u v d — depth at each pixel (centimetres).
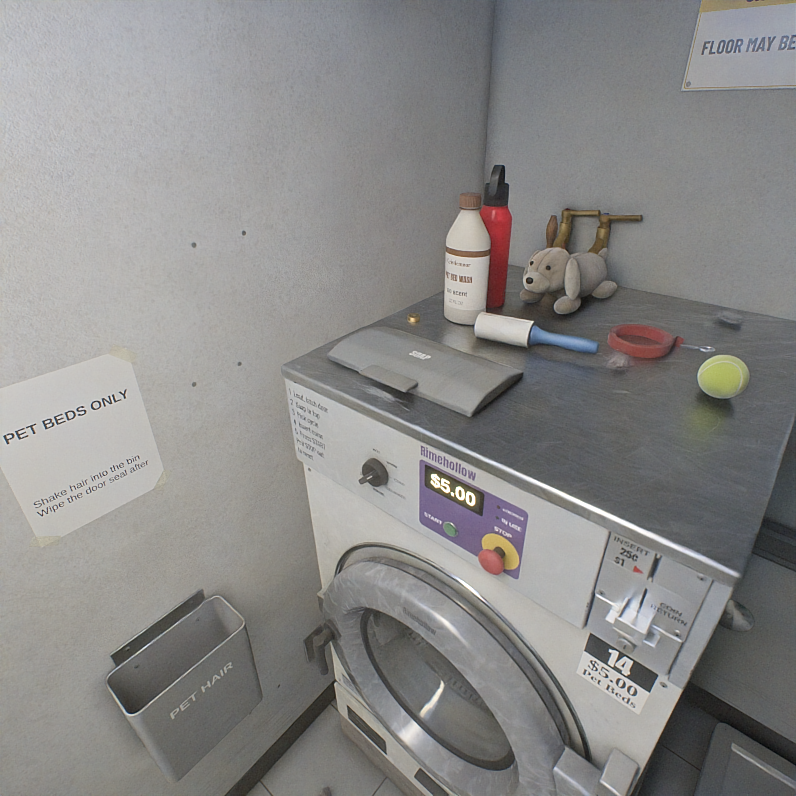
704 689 167.5
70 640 91.6
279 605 135.9
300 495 127.6
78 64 65.4
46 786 97.8
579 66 117.1
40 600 84.8
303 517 131.4
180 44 73.7
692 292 121.1
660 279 124.5
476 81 127.5
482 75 128.5
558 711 80.1
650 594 58.2
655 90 109.6
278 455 116.9
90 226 72.5
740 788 149.3
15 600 81.7
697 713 170.7
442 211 134.2
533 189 135.9
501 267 106.4
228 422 102.8
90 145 69.3
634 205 121.5
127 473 89.1
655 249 122.5
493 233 102.3
